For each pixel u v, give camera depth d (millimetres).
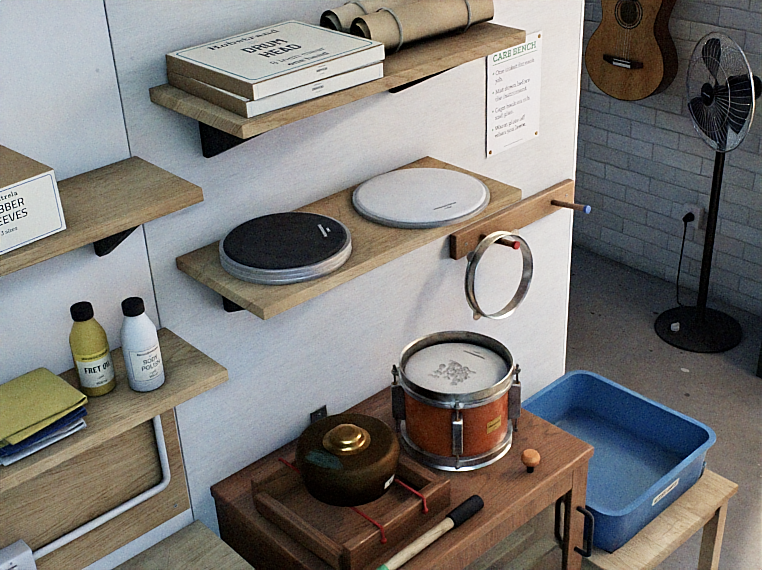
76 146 1552
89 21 1498
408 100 1991
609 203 4489
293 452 1961
